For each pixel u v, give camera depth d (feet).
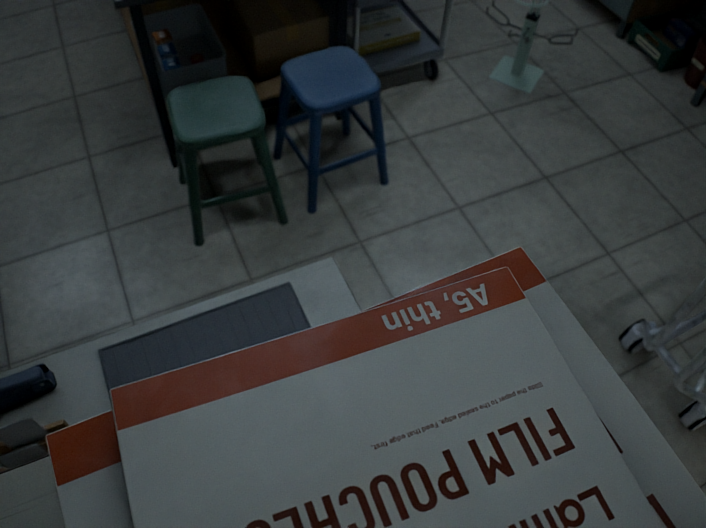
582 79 9.005
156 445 0.936
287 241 6.955
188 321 3.237
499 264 1.295
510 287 1.143
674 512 0.999
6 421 2.996
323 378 1.018
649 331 5.681
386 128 8.133
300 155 6.934
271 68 7.460
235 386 1.002
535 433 0.976
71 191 7.255
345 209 7.271
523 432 0.977
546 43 9.508
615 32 9.837
